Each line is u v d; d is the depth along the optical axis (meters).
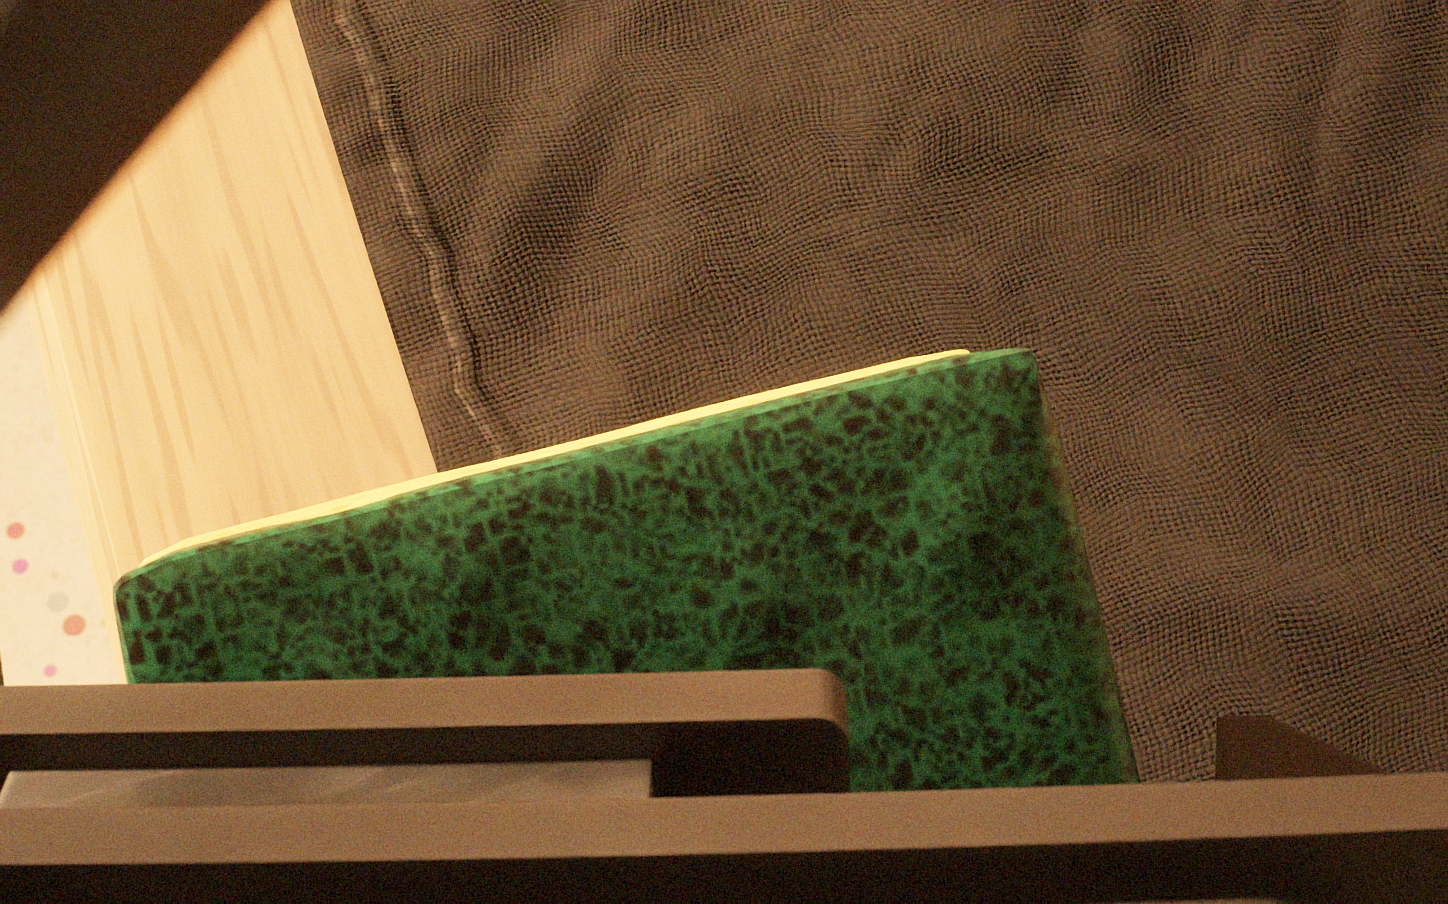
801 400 0.249
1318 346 0.342
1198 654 0.327
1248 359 0.342
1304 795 0.198
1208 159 0.354
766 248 0.352
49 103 0.058
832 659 0.249
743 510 0.248
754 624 0.248
